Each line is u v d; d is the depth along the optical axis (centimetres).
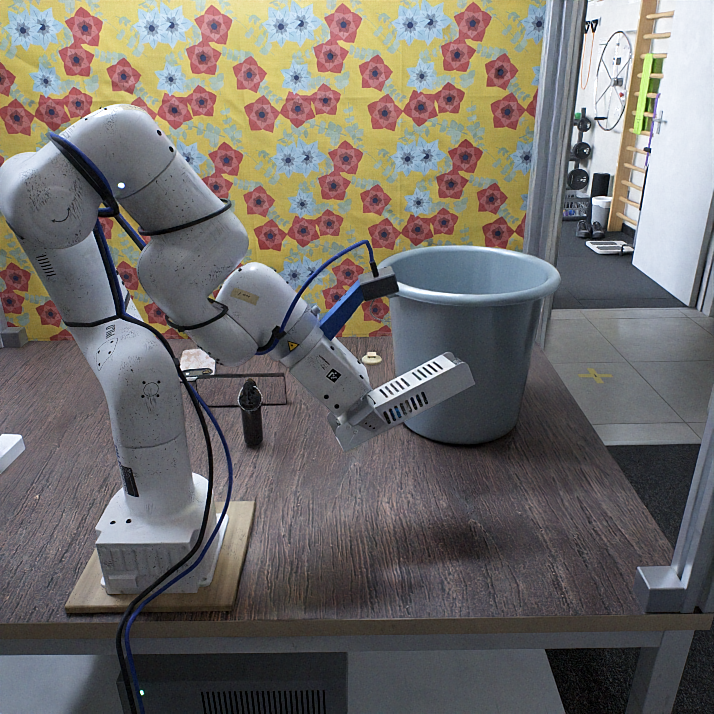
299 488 93.6
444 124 127.2
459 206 134.0
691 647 162.6
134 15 118.8
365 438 79.6
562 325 365.3
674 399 283.4
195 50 121.4
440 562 79.3
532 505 89.4
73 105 125.2
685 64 391.3
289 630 72.0
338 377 75.9
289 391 121.7
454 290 115.1
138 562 71.4
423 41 121.0
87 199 58.2
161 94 124.5
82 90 124.1
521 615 71.5
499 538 83.2
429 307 92.7
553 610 72.1
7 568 79.0
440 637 74.0
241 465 99.2
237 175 131.0
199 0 117.9
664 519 208.7
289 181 131.6
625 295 411.7
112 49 121.2
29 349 141.4
